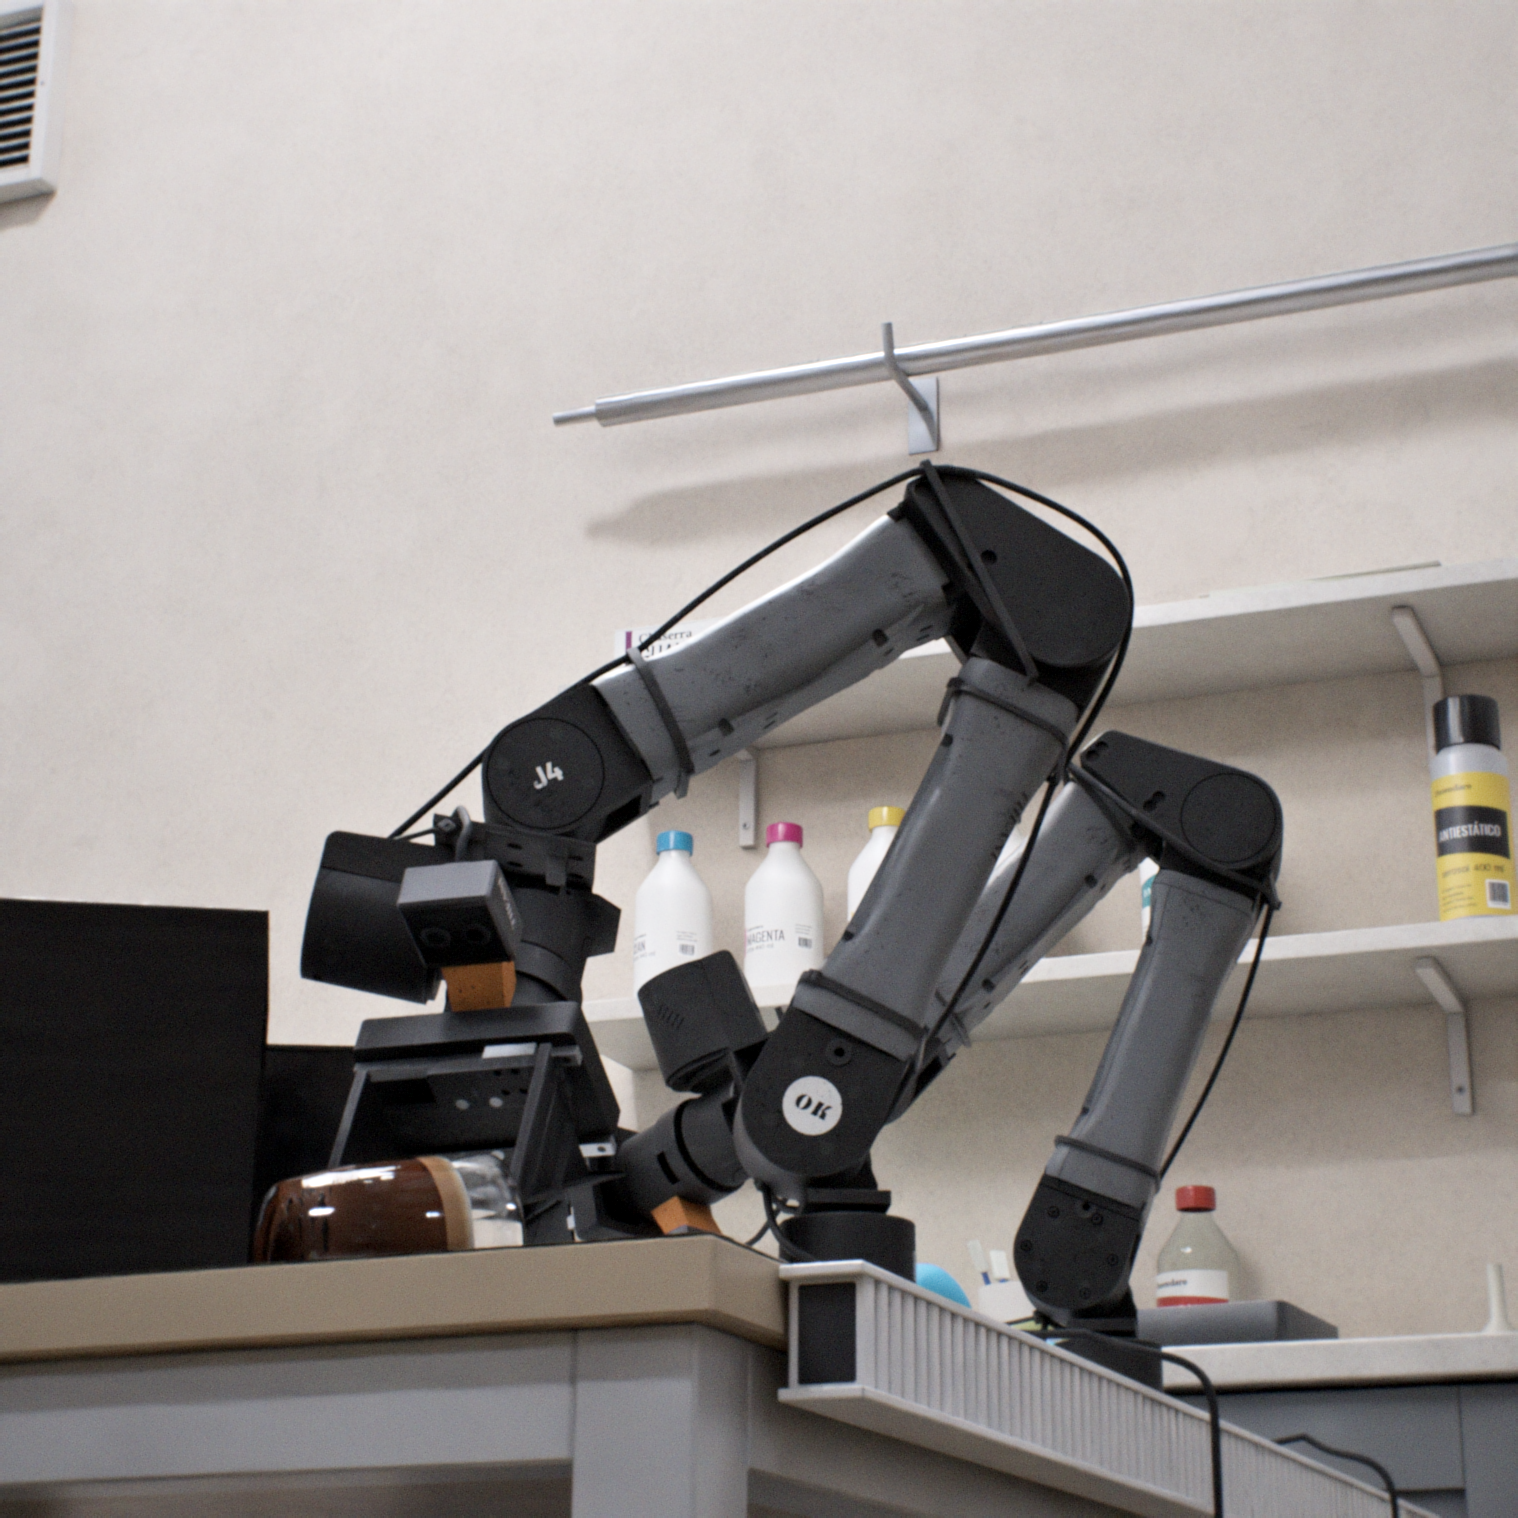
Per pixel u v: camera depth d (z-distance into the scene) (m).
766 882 2.785
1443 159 2.920
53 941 1.153
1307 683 2.804
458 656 3.149
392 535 3.227
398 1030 1.314
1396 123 2.950
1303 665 2.759
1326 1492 1.567
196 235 3.454
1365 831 2.740
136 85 3.557
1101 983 2.608
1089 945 2.801
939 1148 2.792
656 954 2.788
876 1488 1.096
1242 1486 1.413
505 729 1.408
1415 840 2.721
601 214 3.259
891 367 2.952
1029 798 1.423
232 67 3.512
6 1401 1.060
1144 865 2.677
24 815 3.287
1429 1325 2.585
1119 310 2.912
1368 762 2.759
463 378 3.257
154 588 3.319
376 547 3.230
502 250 3.291
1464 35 2.953
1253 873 1.760
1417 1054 2.660
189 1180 1.132
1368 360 2.883
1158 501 2.916
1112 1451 1.233
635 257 3.225
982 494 1.442
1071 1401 1.194
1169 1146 2.714
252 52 3.508
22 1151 1.126
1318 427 2.880
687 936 2.794
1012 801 1.412
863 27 3.211
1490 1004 2.651
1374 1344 2.150
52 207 3.545
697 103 3.258
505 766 1.402
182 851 3.198
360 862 1.375
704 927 2.810
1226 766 1.767
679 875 2.819
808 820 2.945
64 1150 1.129
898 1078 1.361
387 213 3.364
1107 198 3.040
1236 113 3.017
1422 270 2.808
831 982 1.369
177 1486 1.046
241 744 3.213
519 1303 0.985
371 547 3.232
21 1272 1.112
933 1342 1.053
